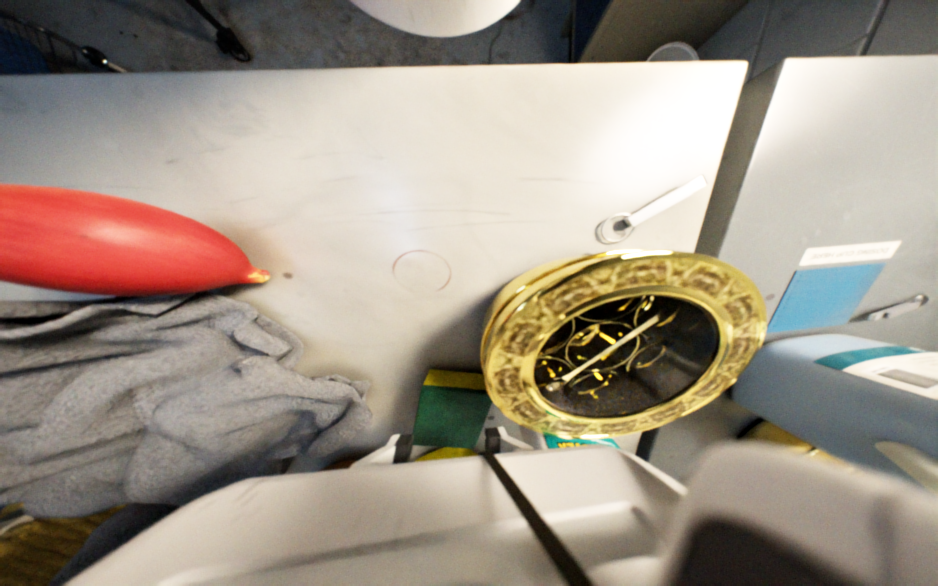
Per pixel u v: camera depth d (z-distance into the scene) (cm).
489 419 22.3
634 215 14.2
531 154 12.9
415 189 13.1
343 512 6.2
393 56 76.8
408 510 6.3
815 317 20.5
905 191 16.2
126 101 10.4
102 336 11.2
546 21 76.8
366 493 7.0
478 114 11.9
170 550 5.1
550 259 15.7
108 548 13.4
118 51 70.3
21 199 6.9
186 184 11.9
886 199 16.3
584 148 13.0
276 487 7.2
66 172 11.2
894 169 15.4
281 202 12.7
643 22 58.1
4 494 13.0
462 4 9.3
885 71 12.9
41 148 10.8
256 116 11.0
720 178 16.0
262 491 7.0
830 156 14.6
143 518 15.0
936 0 34.7
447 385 16.4
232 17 69.6
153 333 12.0
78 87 10.0
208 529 5.7
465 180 13.1
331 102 11.1
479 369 19.4
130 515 15.5
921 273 19.7
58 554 21.8
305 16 71.0
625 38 62.2
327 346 16.9
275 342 14.4
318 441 14.0
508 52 79.2
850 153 14.6
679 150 13.6
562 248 15.5
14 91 9.9
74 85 10.0
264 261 13.9
